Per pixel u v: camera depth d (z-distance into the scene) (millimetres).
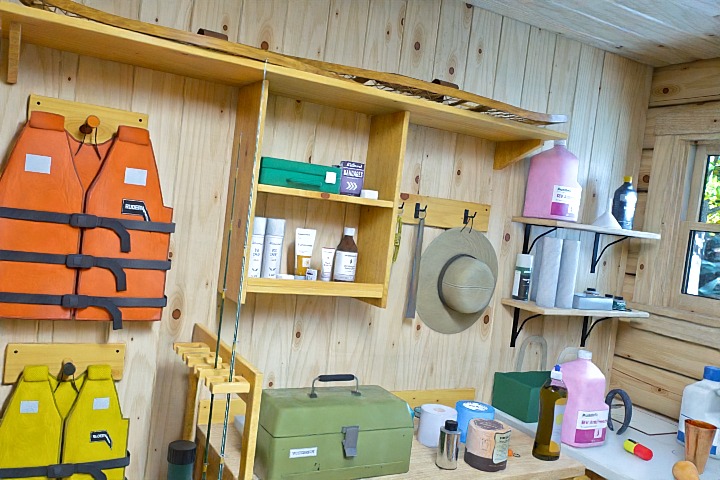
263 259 1797
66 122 1553
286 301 1916
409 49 2038
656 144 2567
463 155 2188
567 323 2532
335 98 1762
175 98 1696
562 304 2225
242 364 1397
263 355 1897
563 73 2379
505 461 1718
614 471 1830
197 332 1739
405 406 1622
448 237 2157
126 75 1630
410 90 1790
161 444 1773
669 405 2458
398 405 1612
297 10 1839
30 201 1466
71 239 1515
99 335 1662
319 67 1710
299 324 1946
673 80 2546
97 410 1593
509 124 1884
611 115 2529
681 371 2437
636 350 2606
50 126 1468
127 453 1689
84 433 1581
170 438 1784
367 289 1819
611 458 1926
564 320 2517
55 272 1502
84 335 1644
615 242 2476
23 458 1521
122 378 1703
